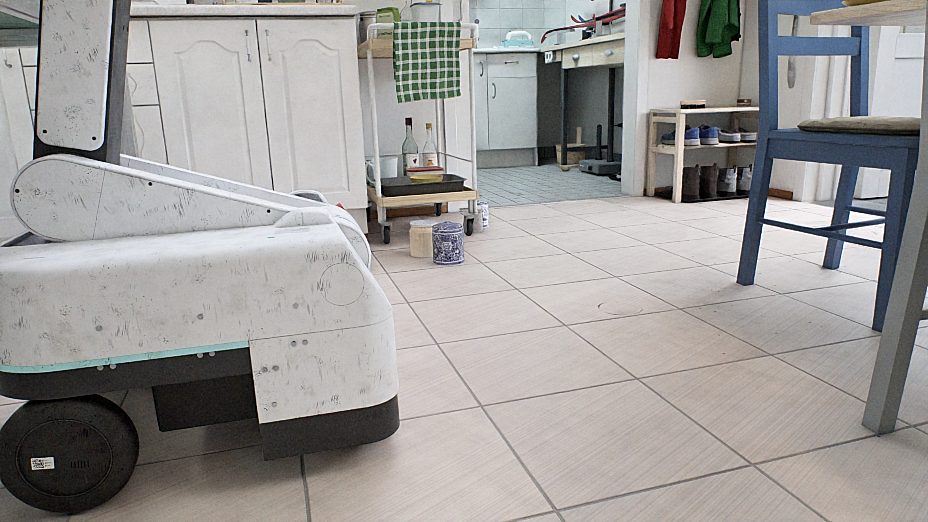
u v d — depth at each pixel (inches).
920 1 48.57
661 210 122.10
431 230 91.92
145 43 84.45
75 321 33.38
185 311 34.82
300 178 94.43
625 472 38.94
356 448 42.63
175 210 39.40
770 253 88.42
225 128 89.82
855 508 34.75
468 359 56.43
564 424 44.84
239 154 91.17
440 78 92.56
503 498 36.84
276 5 87.16
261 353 36.50
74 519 36.00
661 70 133.52
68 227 37.96
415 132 121.50
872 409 42.32
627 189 140.37
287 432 38.11
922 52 121.03
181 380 35.73
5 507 37.23
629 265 84.75
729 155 142.36
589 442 42.43
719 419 44.75
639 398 48.23
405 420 46.13
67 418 34.92
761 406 46.34
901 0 50.04
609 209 124.84
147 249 35.23
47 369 33.54
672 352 56.43
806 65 121.42
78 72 37.58
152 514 36.30
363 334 37.94
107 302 33.62
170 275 34.20
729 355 55.36
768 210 118.85
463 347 59.15
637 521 34.46
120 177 38.11
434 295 74.77
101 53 37.68
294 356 37.07
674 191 128.74
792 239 96.03
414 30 90.02
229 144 90.46
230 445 43.44
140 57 84.67
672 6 125.42
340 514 35.87
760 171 70.21
